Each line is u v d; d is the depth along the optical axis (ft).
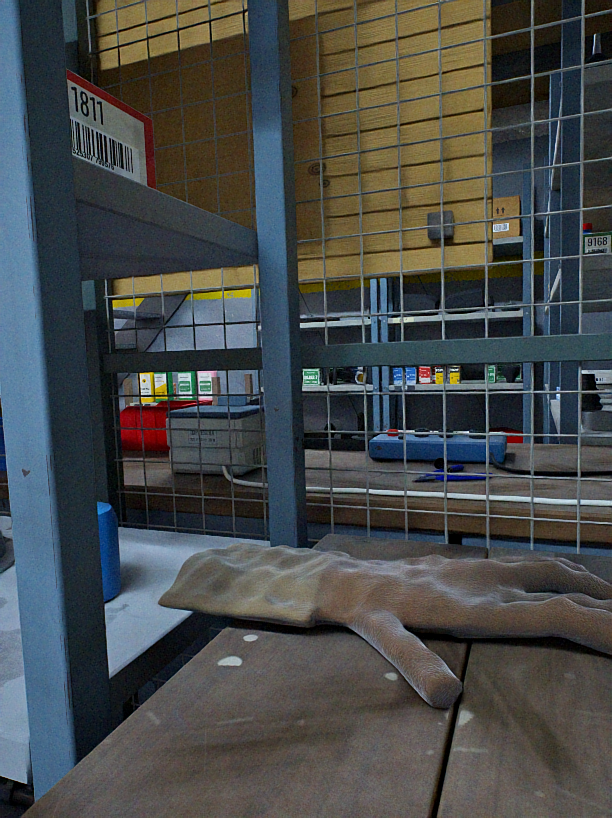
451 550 1.837
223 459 3.215
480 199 2.284
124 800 0.842
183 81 2.705
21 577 1.093
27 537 1.077
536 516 2.363
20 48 0.978
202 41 2.650
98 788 0.867
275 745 0.949
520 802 0.810
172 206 1.590
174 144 2.755
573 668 1.140
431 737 0.955
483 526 2.445
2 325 1.047
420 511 2.399
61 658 1.076
